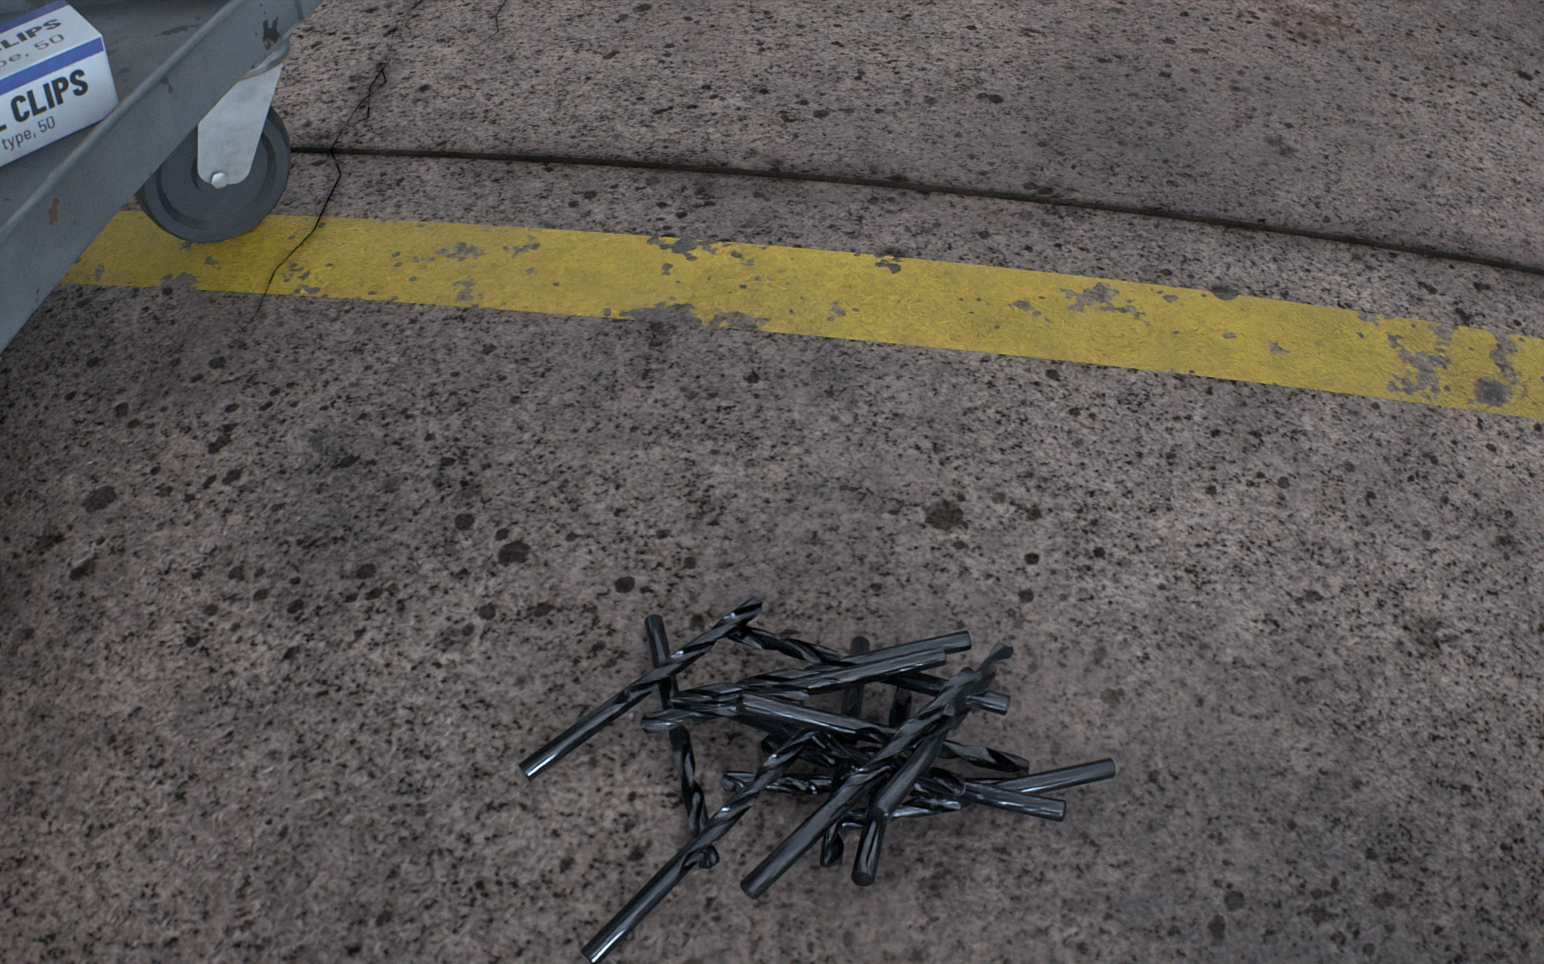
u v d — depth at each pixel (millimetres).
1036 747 484
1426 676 510
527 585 535
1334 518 578
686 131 816
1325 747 484
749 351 652
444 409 614
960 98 863
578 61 891
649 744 480
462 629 516
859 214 748
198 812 446
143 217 740
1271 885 440
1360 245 753
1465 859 445
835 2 978
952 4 985
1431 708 498
